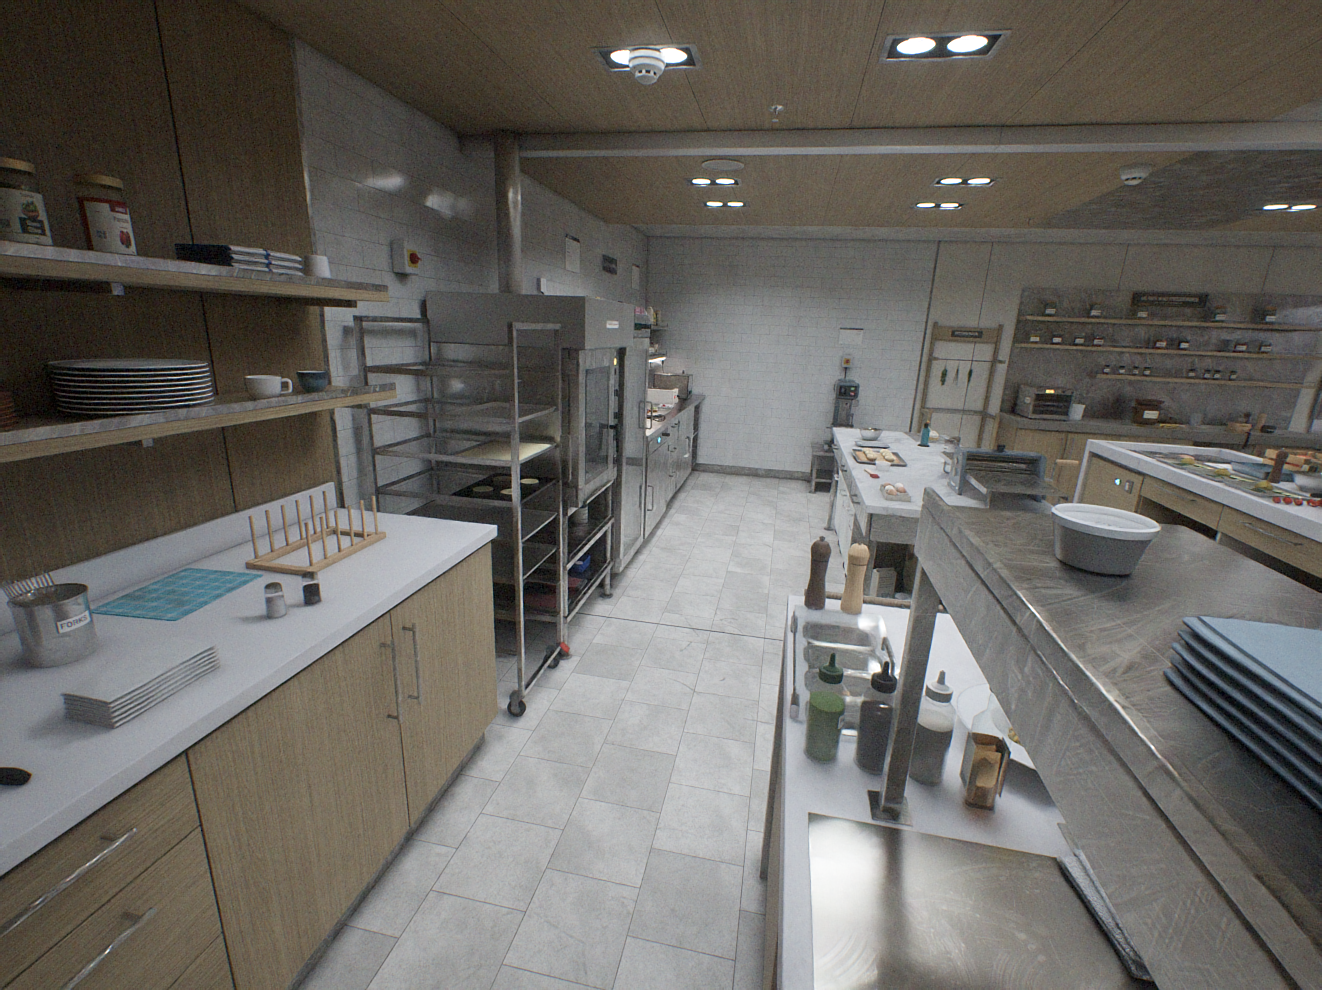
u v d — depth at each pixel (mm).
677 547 4624
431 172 2676
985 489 2673
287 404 1640
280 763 1291
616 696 2734
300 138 1969
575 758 2333
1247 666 345
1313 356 5484
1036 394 6056
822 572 1569
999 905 779
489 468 2811
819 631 1509
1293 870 262
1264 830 283
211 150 1682
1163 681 406
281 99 1888
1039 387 5807
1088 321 5763
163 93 1544
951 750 1073
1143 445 4593
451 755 2023
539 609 2879
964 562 622
